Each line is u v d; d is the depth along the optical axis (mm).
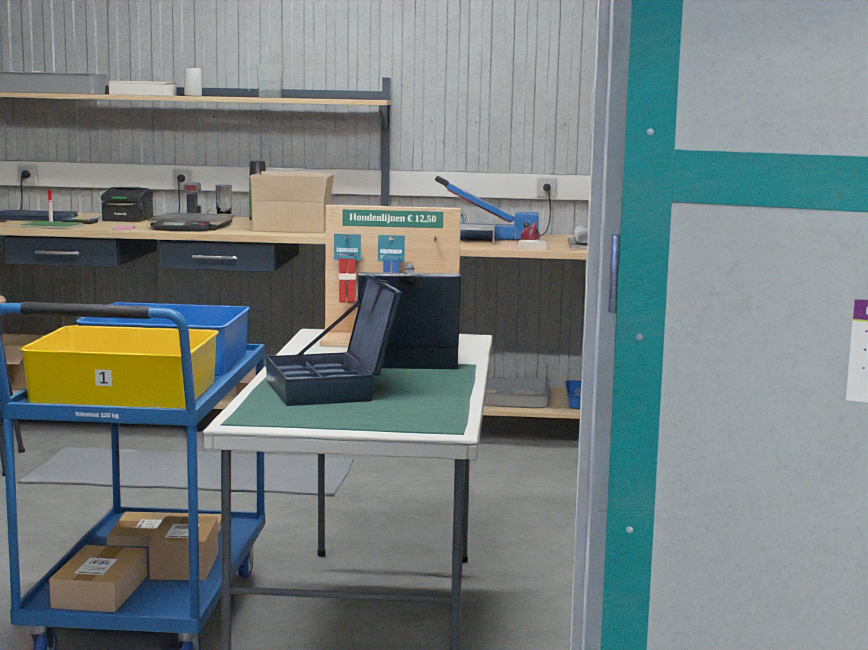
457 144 5572
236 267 5000
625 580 1389
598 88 1428
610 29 1394
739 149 1262
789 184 1246
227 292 5772
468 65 5505
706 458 1329
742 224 1273
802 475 1290
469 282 5690
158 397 2981
